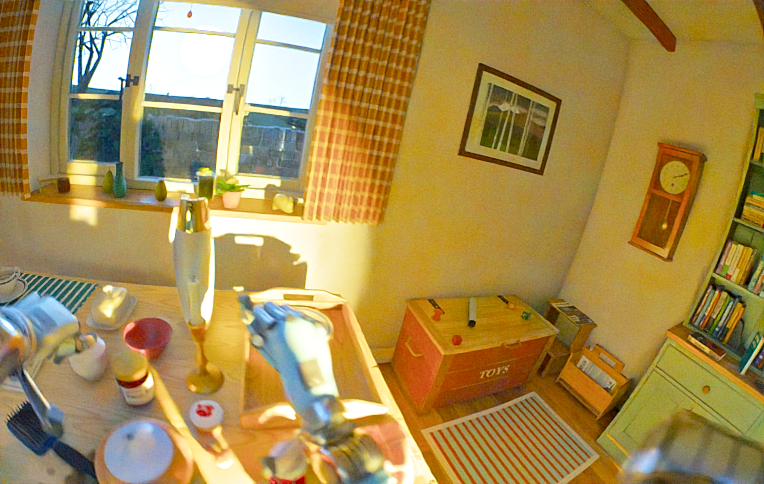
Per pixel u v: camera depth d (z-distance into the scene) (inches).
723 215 46.82
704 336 41.39
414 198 59.95
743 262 38.56
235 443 18.38
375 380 26.88
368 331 67.70
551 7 55.01
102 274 42.90
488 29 52.54
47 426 5.56
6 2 18.58
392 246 62.04
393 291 66.06
